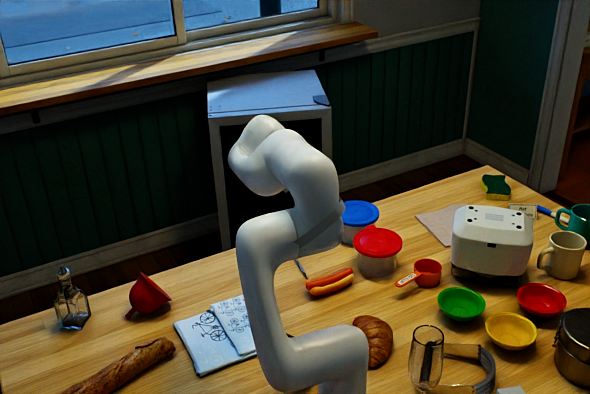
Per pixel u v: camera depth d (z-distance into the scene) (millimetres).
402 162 3778
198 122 3028
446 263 1628
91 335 1447
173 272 1637
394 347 1381
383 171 3736
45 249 2937
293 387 986
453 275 1586
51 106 2671
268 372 984
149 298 1461
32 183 2774
